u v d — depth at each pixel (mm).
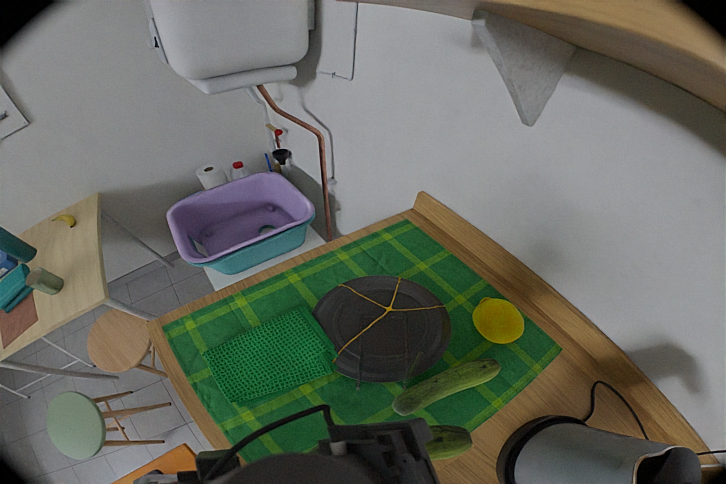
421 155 467
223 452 146
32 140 461
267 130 921
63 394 519
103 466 602
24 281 466
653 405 271
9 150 418
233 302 405
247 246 744
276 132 851
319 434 286
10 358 806
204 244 920
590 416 291
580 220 296
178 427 840
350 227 985
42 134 475
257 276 441
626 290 281
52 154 553
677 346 230
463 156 393
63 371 631
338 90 512
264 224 1007
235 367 322
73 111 498
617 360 321
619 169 216
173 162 939
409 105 400
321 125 675
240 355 334
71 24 261
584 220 291
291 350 346
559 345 384
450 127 371
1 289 431
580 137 231
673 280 216
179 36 261
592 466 147
